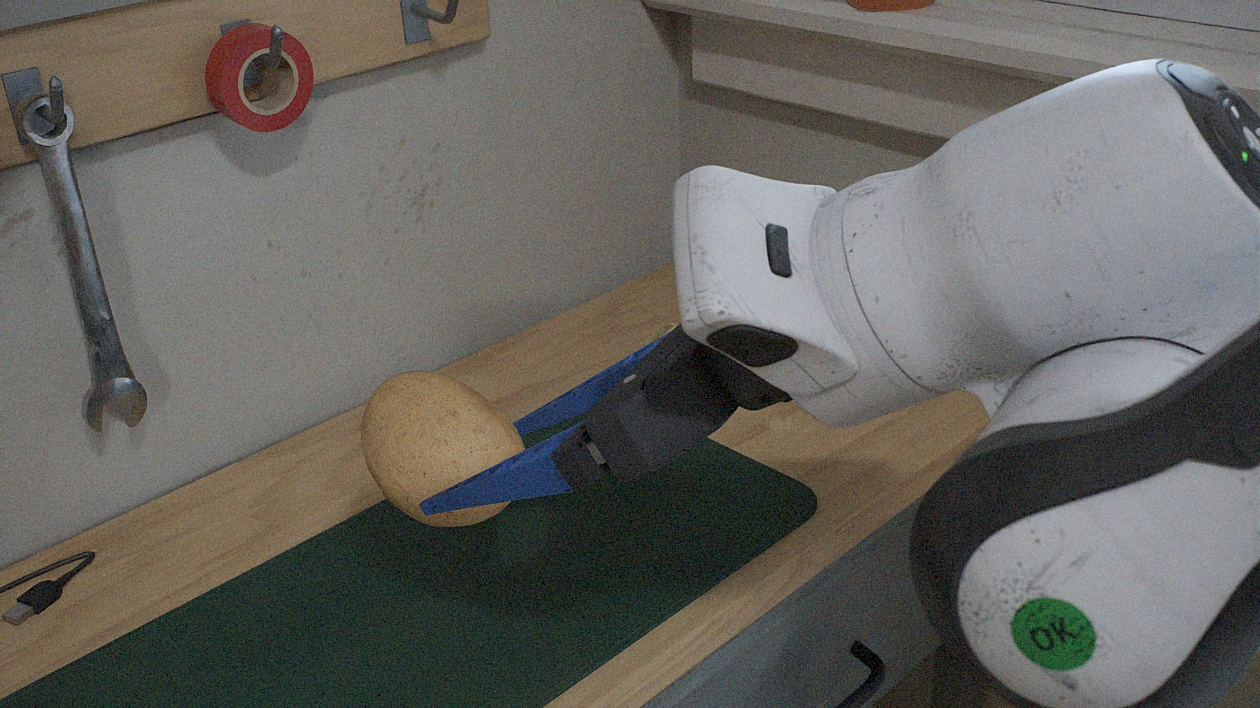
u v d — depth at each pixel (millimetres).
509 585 720
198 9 741
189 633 696
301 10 788
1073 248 401
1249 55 727
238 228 825
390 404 631
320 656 674
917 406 880
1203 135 380
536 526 769
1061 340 429
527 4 937
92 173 746
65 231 707
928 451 829
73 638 702
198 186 796
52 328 758
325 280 887
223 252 823
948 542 375
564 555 743
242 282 840
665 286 1071
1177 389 340
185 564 757
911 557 404
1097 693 358
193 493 824
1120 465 343
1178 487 337
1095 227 395
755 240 450
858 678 847
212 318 833
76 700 653
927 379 456
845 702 778
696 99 1071
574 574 727
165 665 674
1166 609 343
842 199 467
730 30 993
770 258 449
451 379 655
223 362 849
